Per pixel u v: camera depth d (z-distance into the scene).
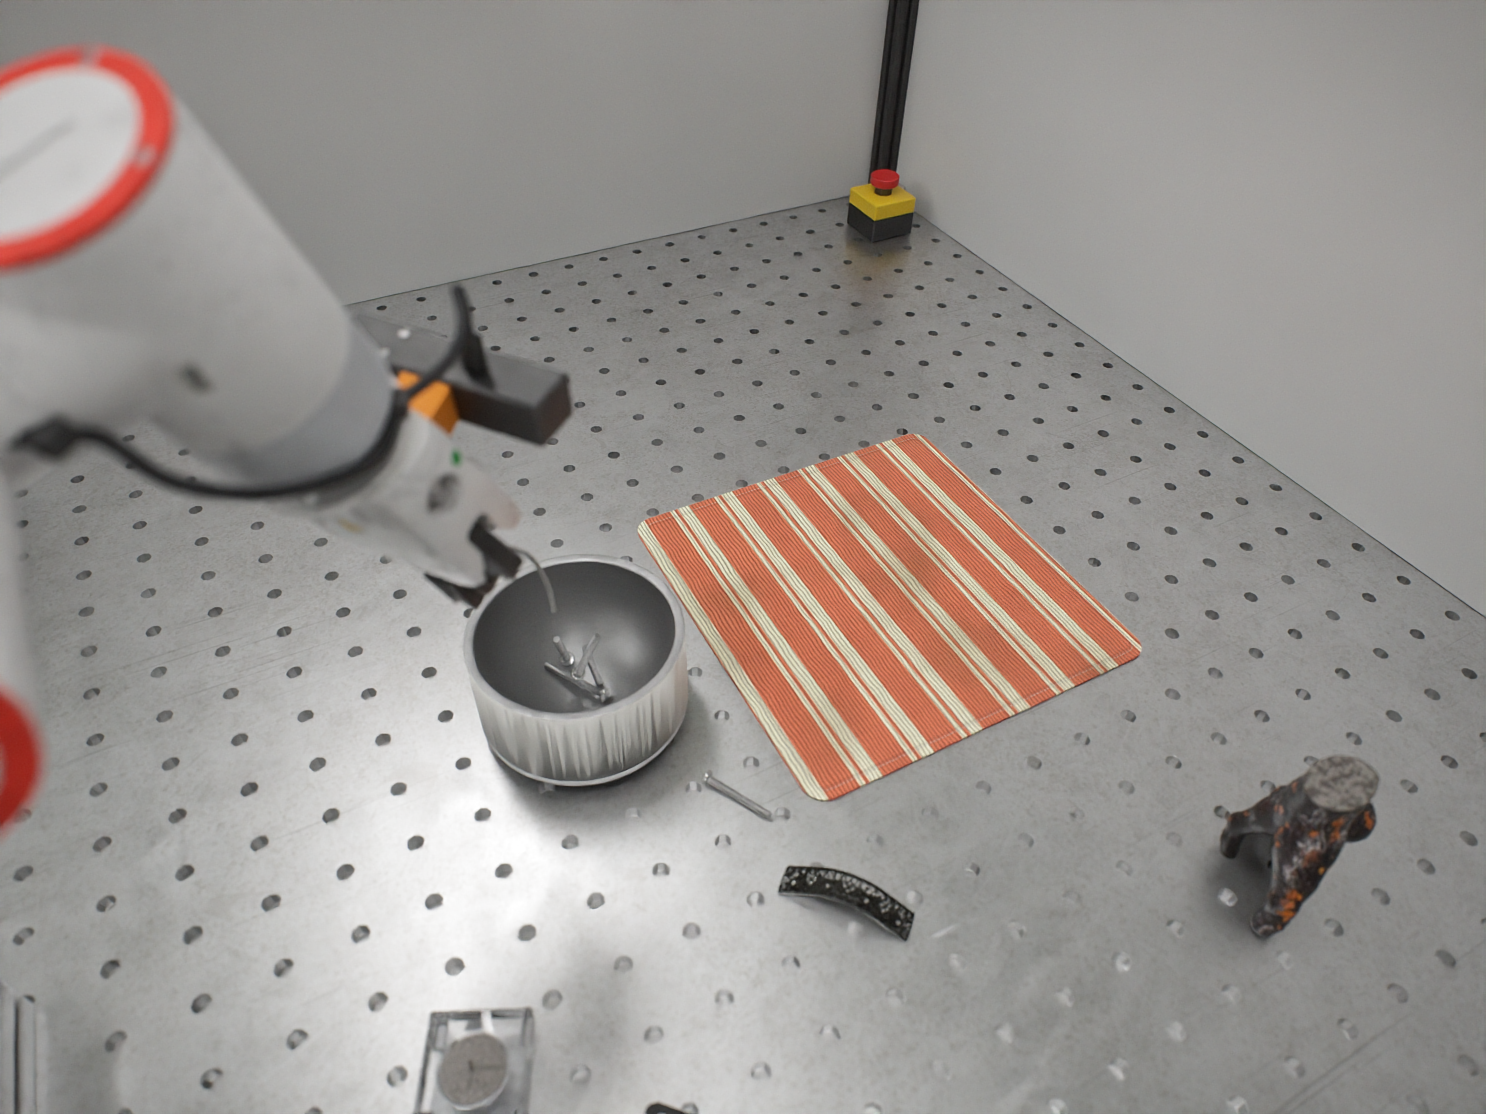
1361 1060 0.615
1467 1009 0.639
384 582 0.890
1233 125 0.958
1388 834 0.730
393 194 1.170
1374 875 0.706
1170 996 0.641
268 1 0.991
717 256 1.343
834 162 1.437
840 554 0.926
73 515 0.943
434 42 1.086
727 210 1.403
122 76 0.278
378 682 0.808
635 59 1.203
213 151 0.294
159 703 0.788
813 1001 0.633
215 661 0.820
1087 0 1.064
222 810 0.721
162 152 0.266
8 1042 0.573
